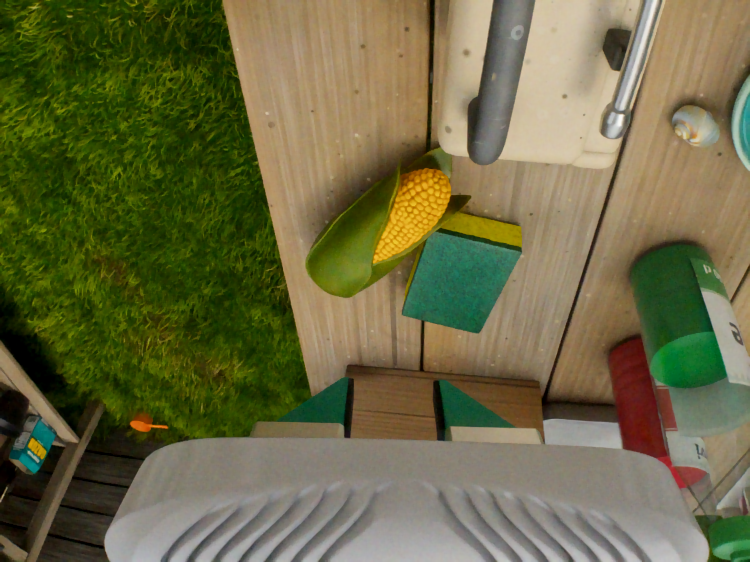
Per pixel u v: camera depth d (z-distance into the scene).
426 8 0.326
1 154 1.477
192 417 2.289
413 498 0.078
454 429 0.183
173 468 0.085
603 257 0.441
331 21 0.340
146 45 1.196
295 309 0.545
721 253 0.419
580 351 0.527
